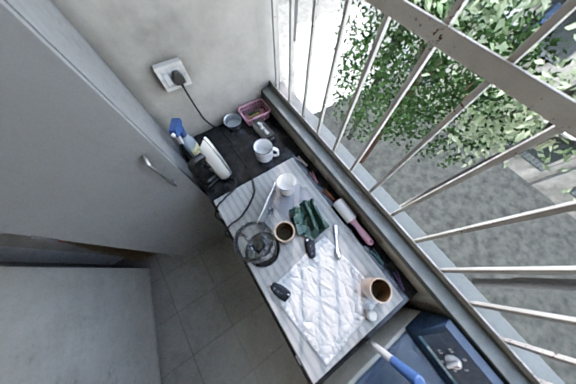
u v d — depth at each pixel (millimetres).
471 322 578
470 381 565
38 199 483
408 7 330
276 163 902
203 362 1245
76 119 399
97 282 1021
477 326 574
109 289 1074
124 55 575
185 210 912
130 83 637
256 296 1410
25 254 935
